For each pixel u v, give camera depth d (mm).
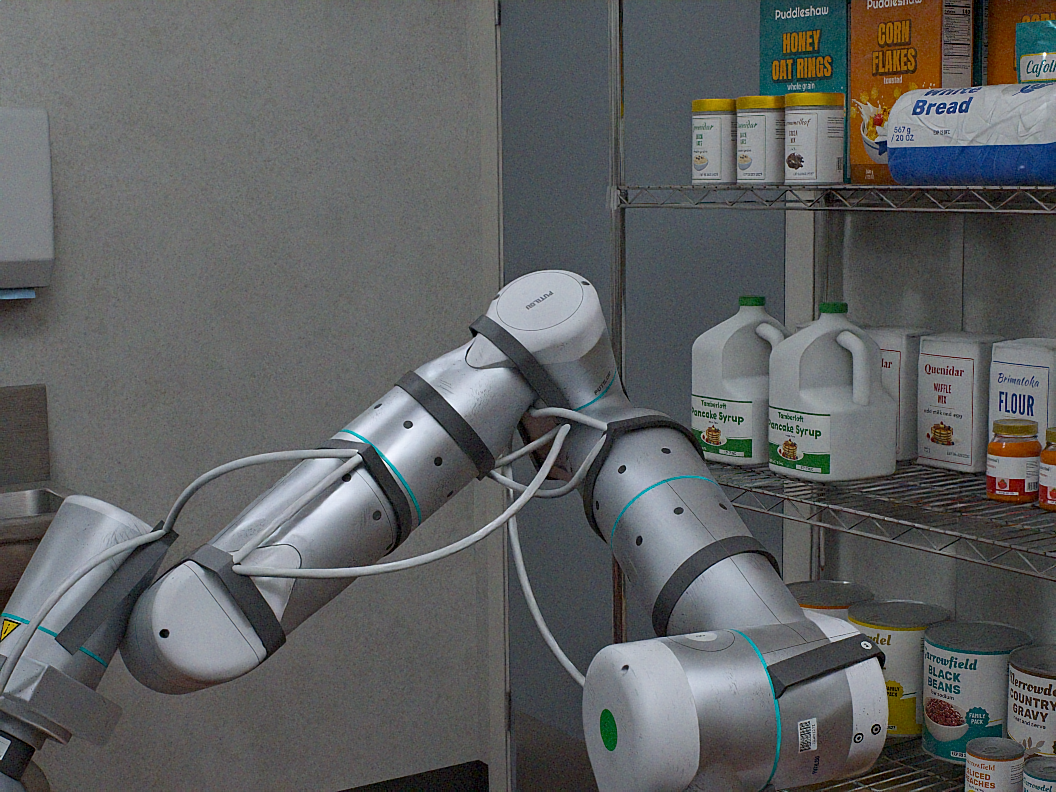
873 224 2823
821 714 1210
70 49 3345
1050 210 1932
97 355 3441
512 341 1445
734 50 3076
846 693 1219
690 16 3171
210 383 3581
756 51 3027
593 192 3475
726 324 2629
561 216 3577
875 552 2883
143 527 1432
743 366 2612
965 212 2038
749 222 3082
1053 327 2529
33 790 1582
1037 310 2552
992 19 2424
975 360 2475
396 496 1398
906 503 2287
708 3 3125
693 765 1176
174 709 3613
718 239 3159
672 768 1171
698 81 3168
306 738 3793
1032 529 2132
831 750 1219
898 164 2233
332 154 3680
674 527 1344
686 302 3253
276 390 3666
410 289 3819
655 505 1366
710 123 2569
